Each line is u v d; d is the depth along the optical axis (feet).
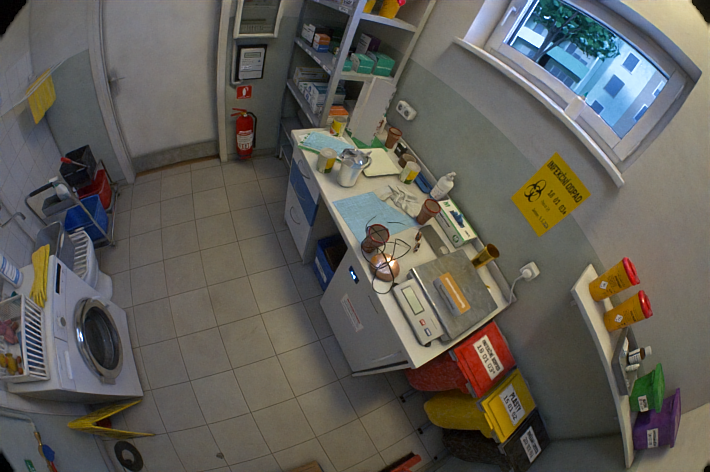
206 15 3.390
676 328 1.187
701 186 0.797
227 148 6.809
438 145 4.066
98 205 3.984
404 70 4.099
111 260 4.486
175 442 3.110
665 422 0.726
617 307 1.740
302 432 4.128
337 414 4.532
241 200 6.601
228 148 6.829
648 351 1.415
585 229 2.322
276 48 4.784
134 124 4.674
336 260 6.194
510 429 2.679
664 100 1.033
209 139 6.604
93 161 3.848
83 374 1.798
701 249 0.898
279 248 6.206
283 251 6.196
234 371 4.406
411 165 4.053
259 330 5.034
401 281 3.204
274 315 5.312
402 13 3.512
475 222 3.857
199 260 5.379
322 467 3.783
